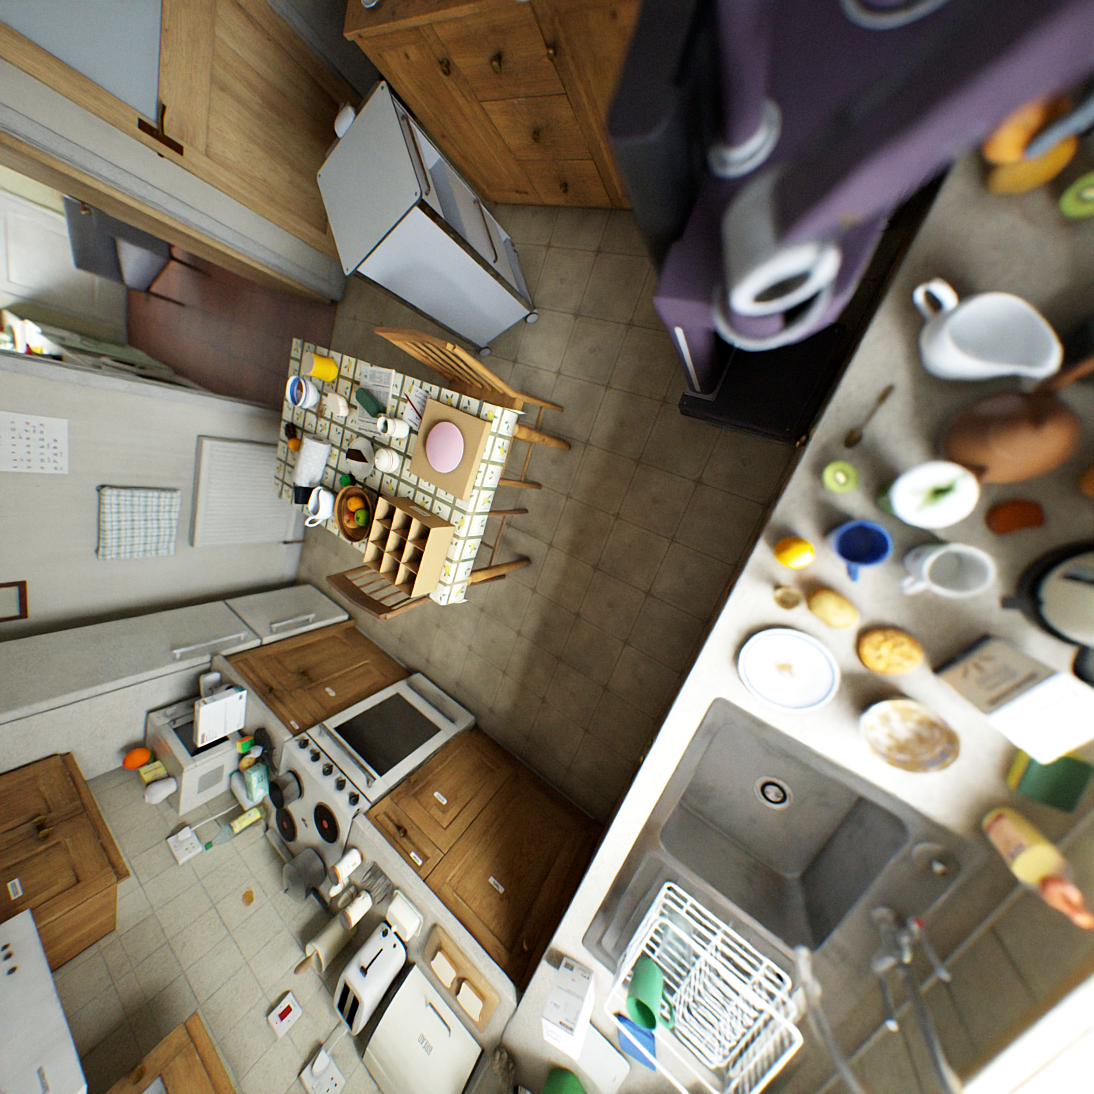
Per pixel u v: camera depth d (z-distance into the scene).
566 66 1.128
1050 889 0.535
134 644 2.026
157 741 1.893
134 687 1.882
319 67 2.023
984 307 0.582
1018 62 0.231
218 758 1.890
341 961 1.607
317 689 2.184
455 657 2.461
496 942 1.392
